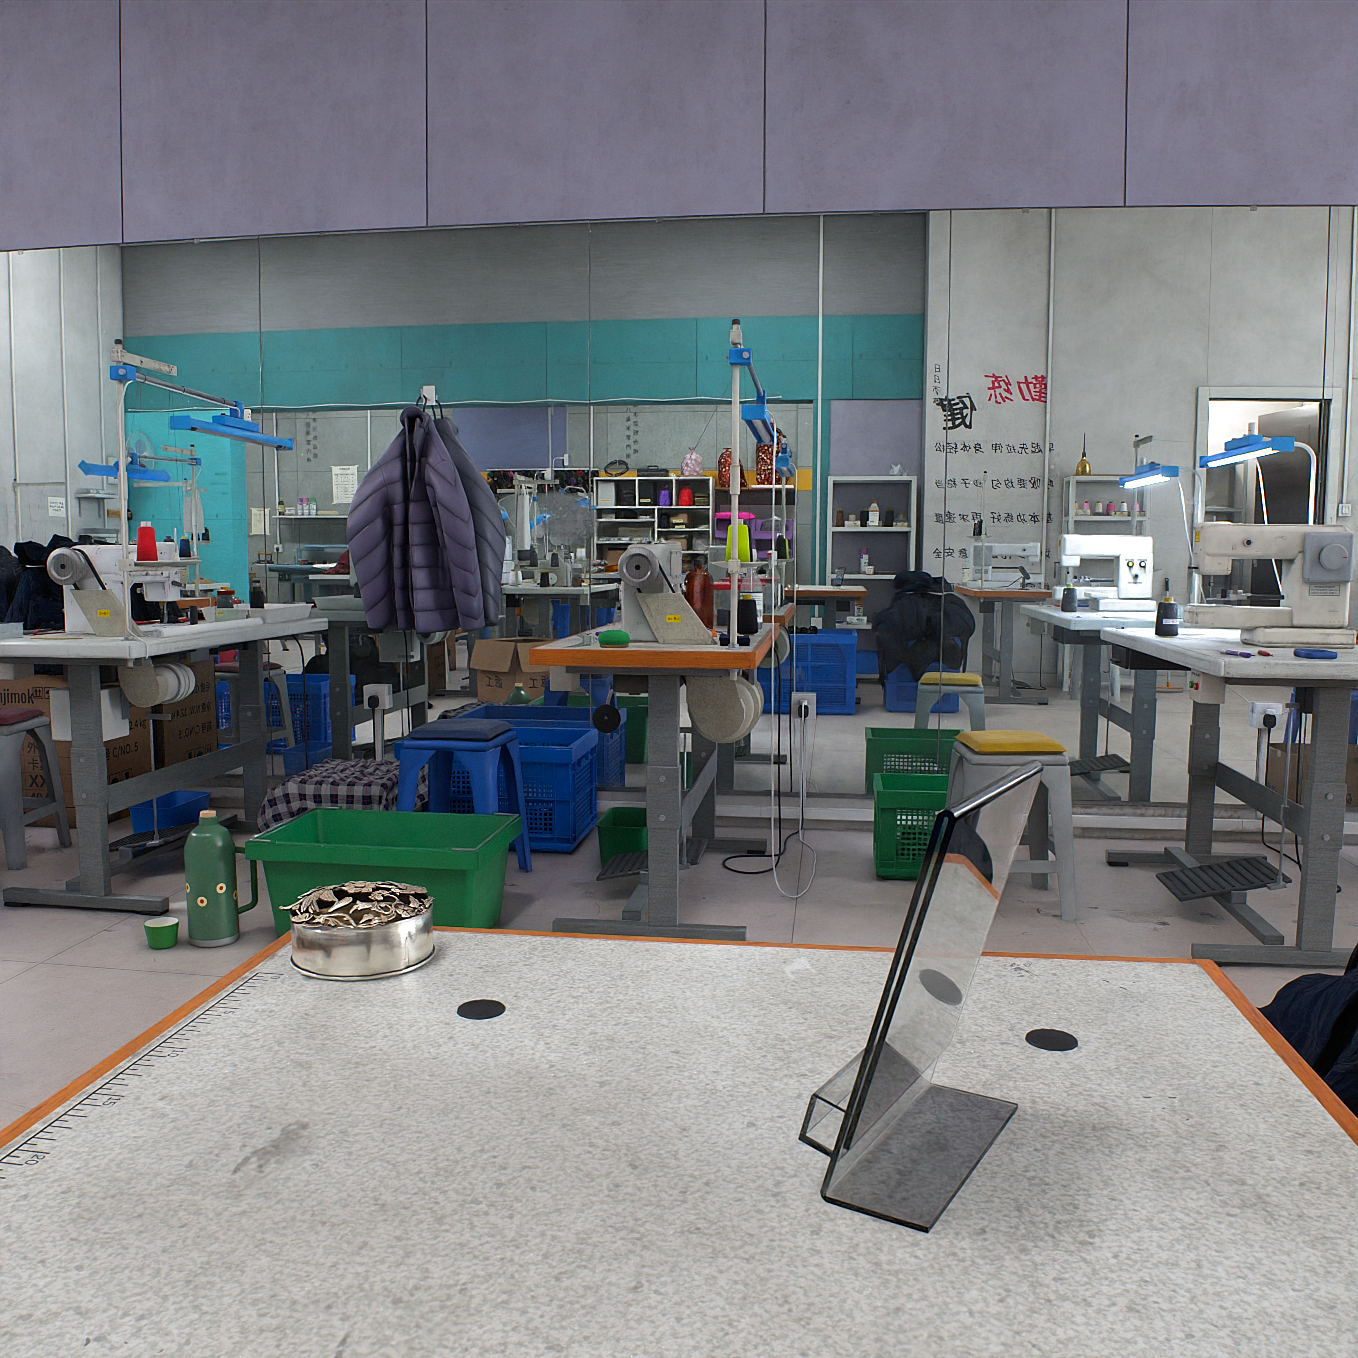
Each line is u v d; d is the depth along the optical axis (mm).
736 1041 551
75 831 4114
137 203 4327
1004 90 3879
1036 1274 368
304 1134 457
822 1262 376
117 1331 335
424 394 4259
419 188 4179
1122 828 4092
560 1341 336
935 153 3932
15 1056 2253
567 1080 509
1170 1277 364
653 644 2973
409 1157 441
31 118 4347
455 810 4012
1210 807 3671
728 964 656
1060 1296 356
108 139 4315
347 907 697
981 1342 335
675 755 2923
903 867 3565
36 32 4308
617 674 3061
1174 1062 525
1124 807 4083
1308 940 2765
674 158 4049
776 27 3955
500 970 645
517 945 686
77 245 4377
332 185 4220
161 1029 557
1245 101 3779
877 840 3561
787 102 3978
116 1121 464
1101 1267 371
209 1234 387
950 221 3959
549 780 4250
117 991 2609
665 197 4068
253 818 4112
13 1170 423
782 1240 388
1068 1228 394
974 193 3929
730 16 3971
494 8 4073
